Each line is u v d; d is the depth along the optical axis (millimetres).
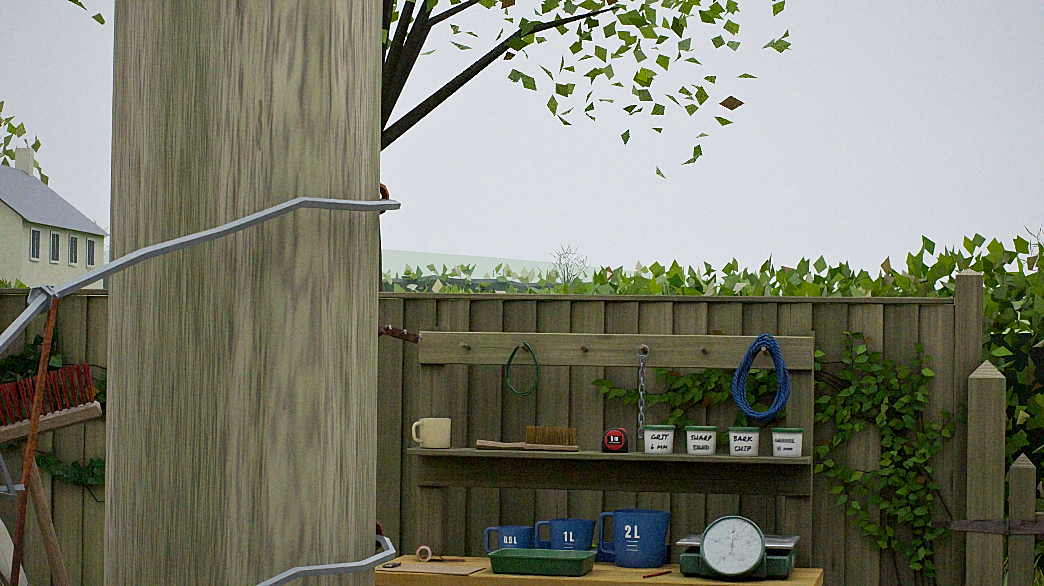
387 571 5667
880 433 6034
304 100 722
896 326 6040
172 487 714
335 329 729
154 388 719
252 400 712
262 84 716
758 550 5547
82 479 6454
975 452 5899
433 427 5970
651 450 5863
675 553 6149
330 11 728
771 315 6101
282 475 715
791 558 5680
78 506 6481
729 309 6126
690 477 5939
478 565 5849
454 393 6272
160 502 716
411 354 6304
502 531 5944
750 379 6078
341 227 732
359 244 743
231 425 711
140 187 725
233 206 713
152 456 719
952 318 6004
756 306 6115
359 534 744
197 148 715
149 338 721
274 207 697
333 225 729
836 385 6065
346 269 734
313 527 720
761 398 6105
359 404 744
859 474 6019
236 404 711
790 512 5901
